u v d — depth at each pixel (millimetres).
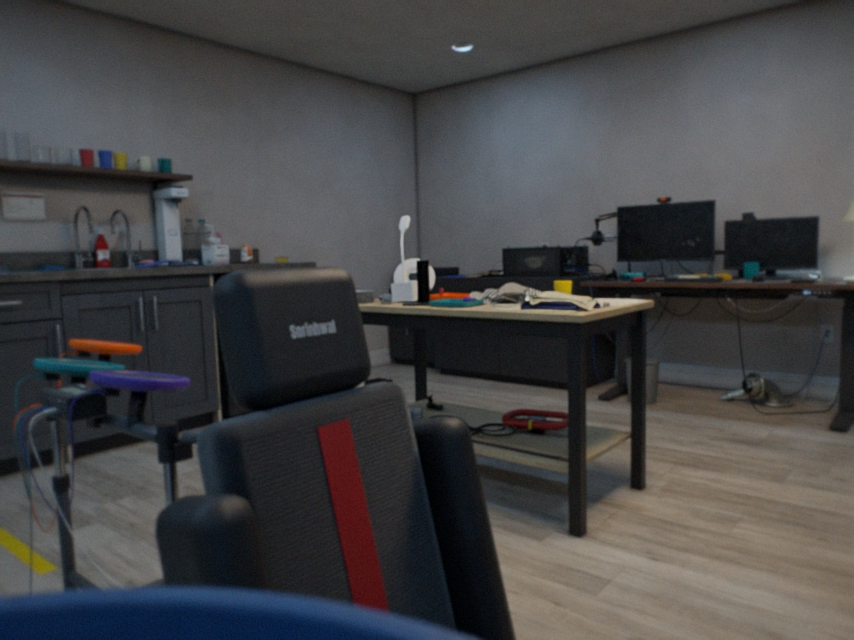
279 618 297
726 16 3966
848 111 3661
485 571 1029
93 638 310
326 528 885
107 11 3612
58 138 3478
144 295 3270
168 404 3404
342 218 5087
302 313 929
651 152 4394
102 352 1809
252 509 809
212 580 705
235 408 3713
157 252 3916
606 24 4048
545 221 4964
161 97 3909
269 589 752
